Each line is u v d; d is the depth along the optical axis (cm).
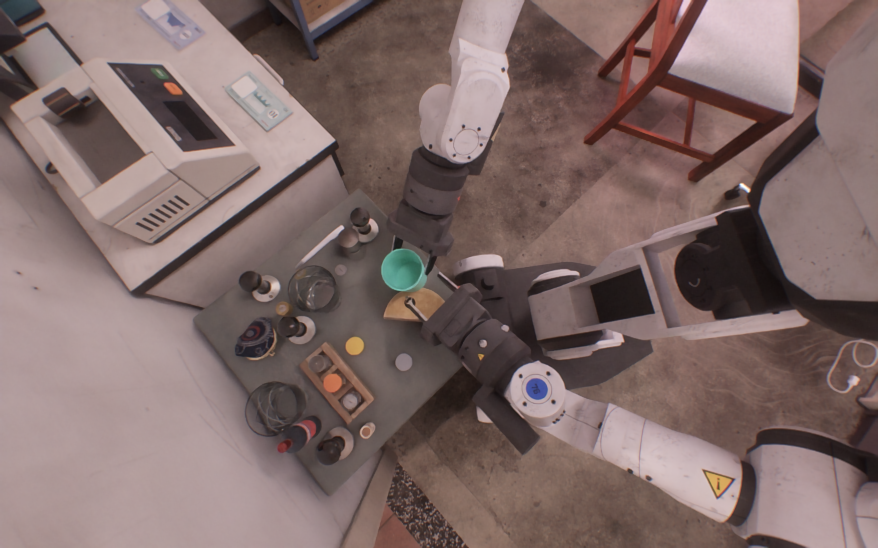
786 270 32.5
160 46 73.3
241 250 74.2
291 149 67.9
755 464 34.7
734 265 42.4
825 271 28.9
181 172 54.3
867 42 22.6
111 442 37.3
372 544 64.3
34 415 32.8
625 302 63.0
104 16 75.0
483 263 123.8
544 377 41.5
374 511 75.2
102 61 57.6
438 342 56.8
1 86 60.8
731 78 114.8
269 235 77.4
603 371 118.3
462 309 53.8
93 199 50.8
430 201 49.9
